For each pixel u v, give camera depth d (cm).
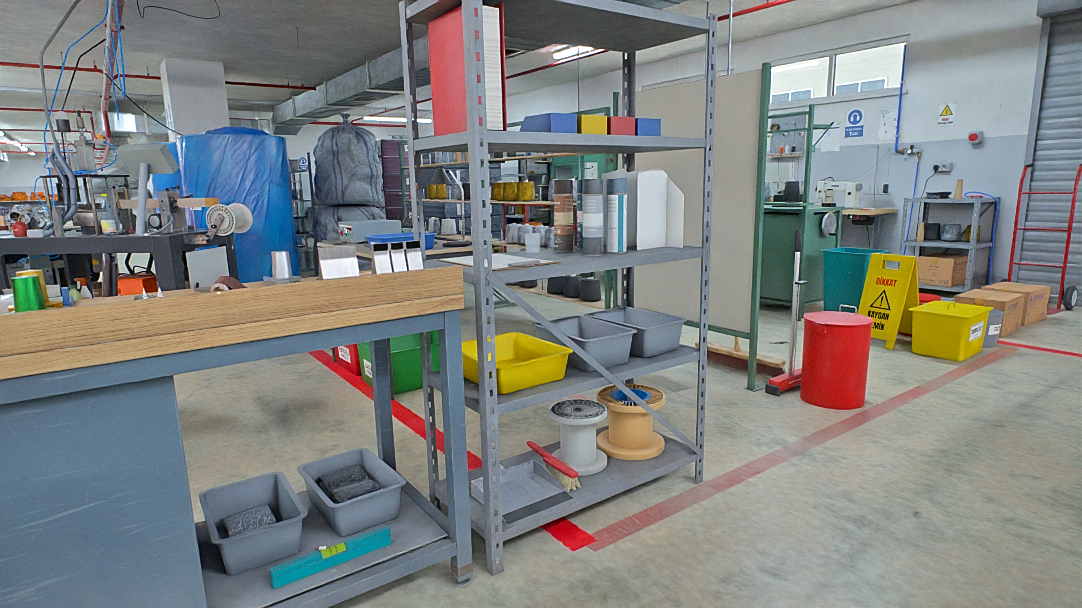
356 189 667.1
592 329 216.5
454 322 154.5
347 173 661.3
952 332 359.6
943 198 546.3
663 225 212.5
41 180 2478.5
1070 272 500.3
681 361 207.9
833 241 494.1
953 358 361.7
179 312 118.2
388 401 203.5
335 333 137.5
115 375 114.3
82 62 759.4
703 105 321.1
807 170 447.4
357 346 344.4
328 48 713.1
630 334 198.0
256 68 821.9
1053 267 508.8
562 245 201.7
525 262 170.7
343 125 674.0
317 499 177.5
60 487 115.4
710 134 201.2
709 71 194.9
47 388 108.6
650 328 201.4
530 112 1084.8
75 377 110.8
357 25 614.3
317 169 666.9
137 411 120.9
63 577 117.7
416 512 179.7
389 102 1185.6
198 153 565.6
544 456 206.7
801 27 663.6
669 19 182.0
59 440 114.3
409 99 176.6
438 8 162.6
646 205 205.4
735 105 305.4
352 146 661.6
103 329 111.5
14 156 2420.1
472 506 187.4
